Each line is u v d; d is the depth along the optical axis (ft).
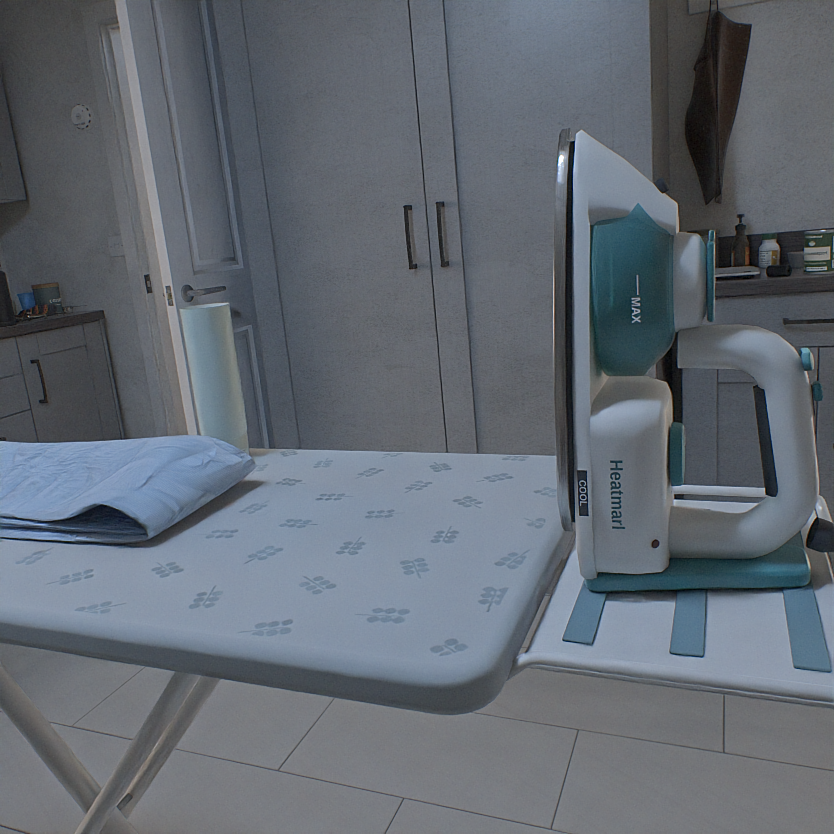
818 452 6.738
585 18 6.048
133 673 6.946
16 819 5.245
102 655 1.587
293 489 2.305
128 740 5.988
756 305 6.625
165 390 11.127
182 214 7.358
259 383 8.592
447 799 5.047
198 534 2.016
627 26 5.922
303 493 2.260
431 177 6.802
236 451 2.340
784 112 7.357
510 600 1.506
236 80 7.270
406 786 5.200
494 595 1.529
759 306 6.618
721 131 7.519
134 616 1.592
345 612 1.522
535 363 6.914
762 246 7.484
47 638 1.634
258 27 7.088
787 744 5.245
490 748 5.495
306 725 5.956
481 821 4.833
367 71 6.810
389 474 2.359
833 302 6.399
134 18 6.753
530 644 1.471
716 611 1.524
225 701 6.374
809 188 7.439
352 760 5.508
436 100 6.614
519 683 6.228
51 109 10.569
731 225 7.777
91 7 9.861
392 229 7.100
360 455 2.591
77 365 10.484
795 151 7.405
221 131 7.947
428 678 1.295
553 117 6.325
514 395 7.067
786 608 1.495
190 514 2.174
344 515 2.050
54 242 11.151
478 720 5.817
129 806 2.863
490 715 5.870
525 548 1.736
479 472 2.295
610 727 5.593
